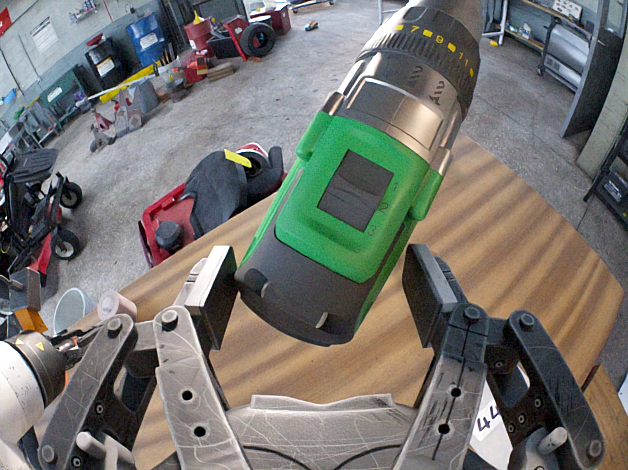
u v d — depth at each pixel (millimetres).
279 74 2601
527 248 380
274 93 2368
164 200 1235
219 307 93
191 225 1111
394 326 354
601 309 288
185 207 1223
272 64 2794
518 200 432
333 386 321
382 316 364
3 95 2175
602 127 1131
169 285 431
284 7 3256
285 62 2775
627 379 620
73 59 2955
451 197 455
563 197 1374
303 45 3047
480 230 412
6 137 2436
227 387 332
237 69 2878
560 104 1967
